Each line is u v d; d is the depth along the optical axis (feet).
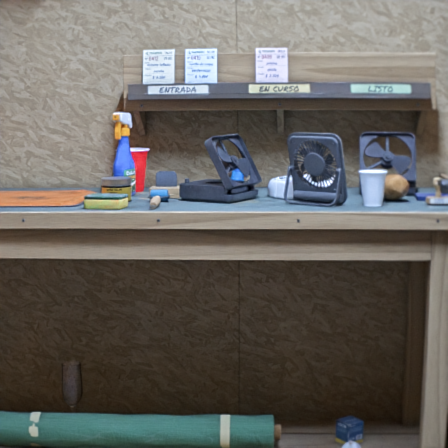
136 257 7.868
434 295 7.559
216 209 7.756
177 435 8.667
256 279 9.481
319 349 9.497
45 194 8.845
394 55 8.486
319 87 8.499
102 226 7.768
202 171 9.394
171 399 9.801
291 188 8.254
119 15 9.272
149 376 9.796
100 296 9.740
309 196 7.976
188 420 8.736
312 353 9.514
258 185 9.335
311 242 7.641
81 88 9.439
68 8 9.333
